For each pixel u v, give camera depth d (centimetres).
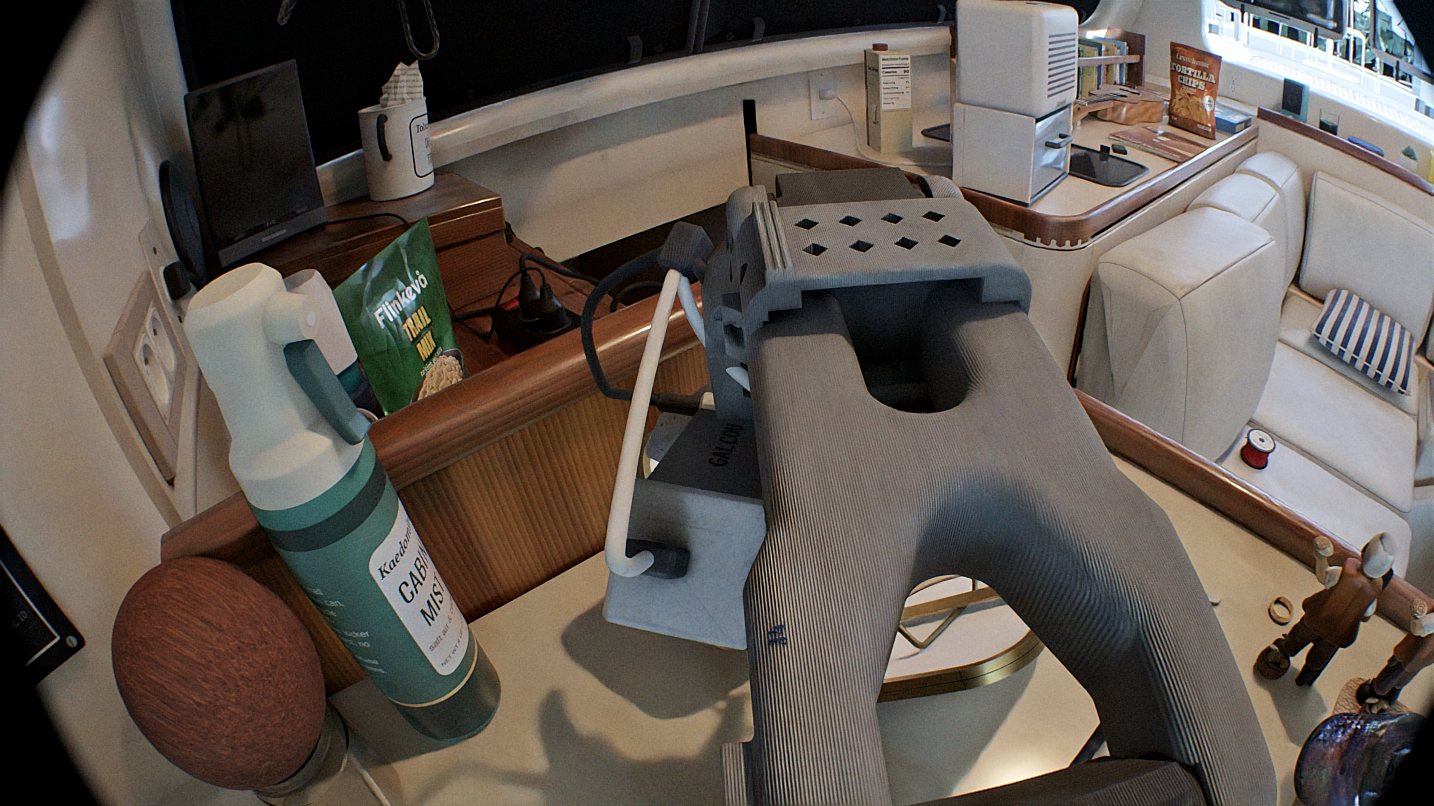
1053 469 8.9
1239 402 97.0
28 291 16.6
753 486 17.0
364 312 45.8
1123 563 7.6
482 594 39.6
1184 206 122.8
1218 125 154.7
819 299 12.4
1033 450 9.2
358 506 23.8
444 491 35.1
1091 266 97.5
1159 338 84.7
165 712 15.8
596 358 22.9
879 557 8.1
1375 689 23.1
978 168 103.1
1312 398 119.3
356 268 69.3
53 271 19.0
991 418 9.8
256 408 20.2
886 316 13.1
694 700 34.3
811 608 7.7
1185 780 5.1
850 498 8.9
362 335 45.6
